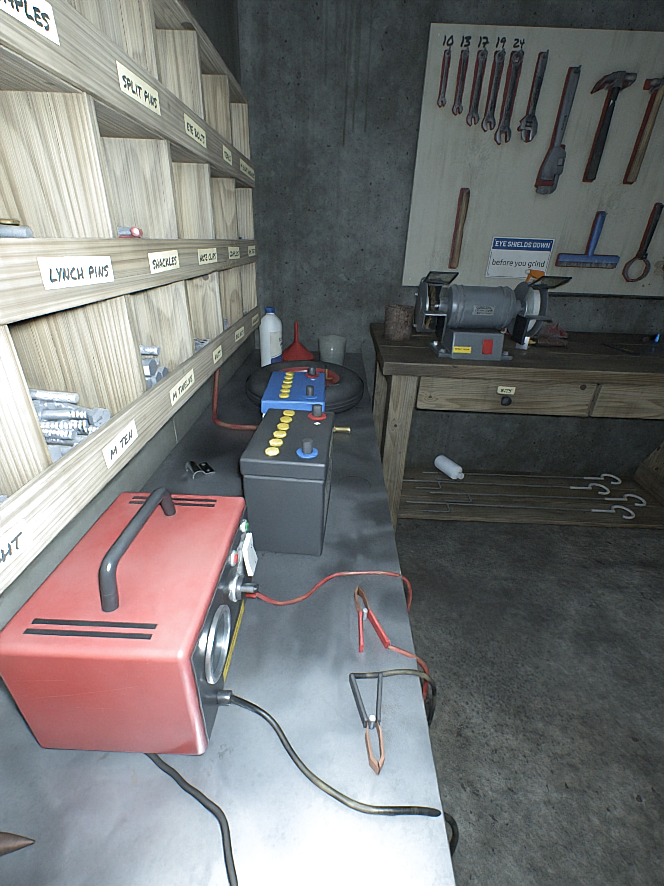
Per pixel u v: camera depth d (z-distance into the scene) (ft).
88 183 1.098
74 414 1.254
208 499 1.677
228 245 2.247
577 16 4.425
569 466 7.065
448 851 1.131
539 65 4.535
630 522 5.486
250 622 1.779
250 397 3.900
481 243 5.421
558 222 5.285
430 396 4.365
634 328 5.951
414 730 1.409
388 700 1.498
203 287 2.198
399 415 4.471
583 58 4.534
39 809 1.181
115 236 1.172
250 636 1.717
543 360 4.348
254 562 1.762
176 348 1.831
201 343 2.193
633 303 5.790
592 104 4.719
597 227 5.236
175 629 1.123
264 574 2.035
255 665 1.601
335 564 2.116
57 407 1.312
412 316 4.894
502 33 4.454
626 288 5.638
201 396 3.827
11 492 0.947
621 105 4.717
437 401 4.390
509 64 4.572
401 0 4.399
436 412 6.649
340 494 2.700
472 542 5.956
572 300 5.791
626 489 6.253
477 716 3.757
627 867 2.873
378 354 4.630
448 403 4.398
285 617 1.809
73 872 1.068
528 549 5.863
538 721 3.737
